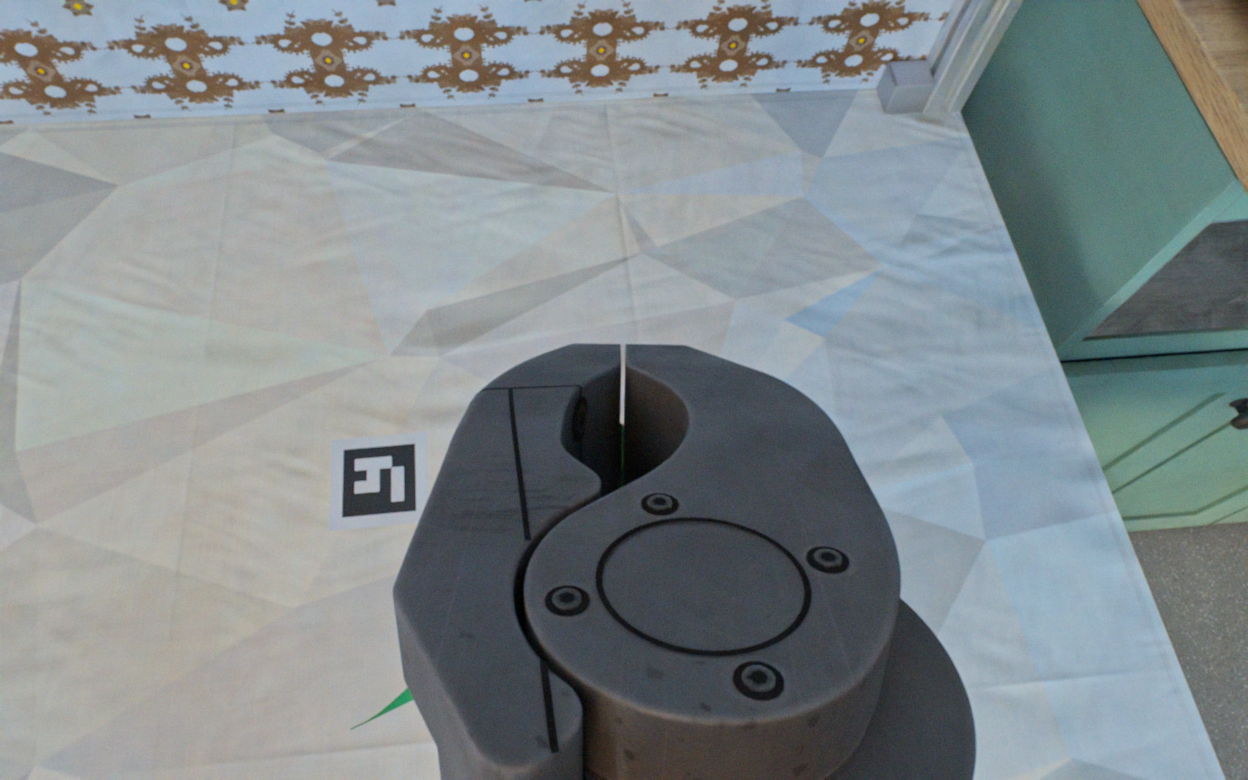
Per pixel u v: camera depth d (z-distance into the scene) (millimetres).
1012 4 730
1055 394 699
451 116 814
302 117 806
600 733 85
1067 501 656
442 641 88
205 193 759
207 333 693
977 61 784
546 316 714
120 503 625
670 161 799
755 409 138
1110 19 753
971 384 700
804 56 809
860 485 116
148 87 766
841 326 721
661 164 796
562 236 753
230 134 792
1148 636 610
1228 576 1516
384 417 665
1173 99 688
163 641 581
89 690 565
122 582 598
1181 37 676
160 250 729
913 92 814
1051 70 839
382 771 549
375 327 702
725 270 743
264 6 704
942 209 785
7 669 569
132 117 795
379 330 701
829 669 85
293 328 699
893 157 812
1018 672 595
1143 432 1070
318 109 808
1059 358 879
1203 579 1512
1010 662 598
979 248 766
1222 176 646
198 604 593
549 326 710
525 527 106
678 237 758
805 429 131
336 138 795
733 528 107
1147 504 1374
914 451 670
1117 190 758
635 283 733
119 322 695
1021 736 575
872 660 86
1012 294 744
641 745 82
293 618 592
